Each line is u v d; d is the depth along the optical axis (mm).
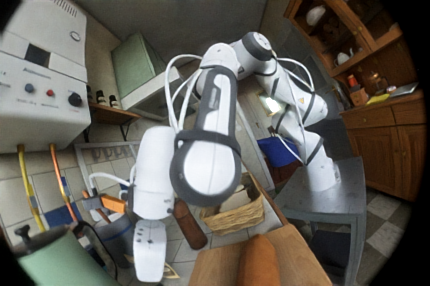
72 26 268
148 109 991
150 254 137
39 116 154
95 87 607
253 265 115
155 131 241
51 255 53
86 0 517
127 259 216
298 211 378
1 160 111
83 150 422
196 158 152
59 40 215
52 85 194
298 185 527
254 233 246
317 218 313
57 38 207
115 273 147
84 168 381
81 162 379
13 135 121
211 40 1776
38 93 155
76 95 252
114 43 964
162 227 224
